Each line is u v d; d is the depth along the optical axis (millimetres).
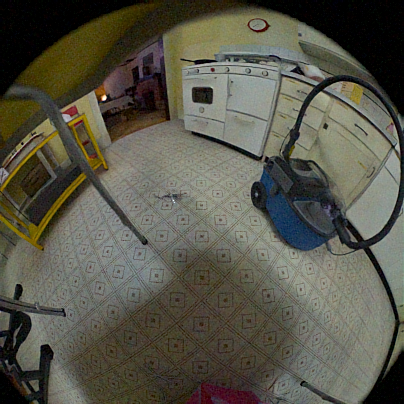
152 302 541
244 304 528
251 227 727
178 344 446
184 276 602
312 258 612
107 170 1107
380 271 395
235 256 645
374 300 325
